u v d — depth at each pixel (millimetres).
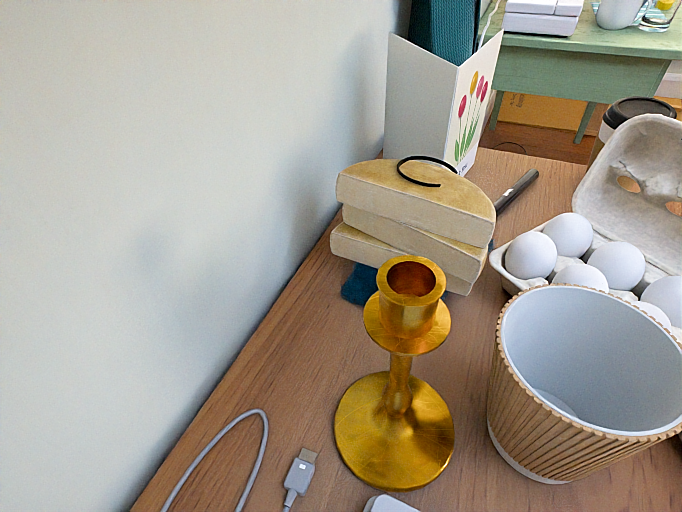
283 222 437
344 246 419
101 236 239
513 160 600
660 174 396
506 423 280
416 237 374
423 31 624
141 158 250
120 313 267
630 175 414
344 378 367
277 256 445
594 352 306
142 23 229
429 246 370
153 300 291
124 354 280
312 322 410
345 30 455
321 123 459
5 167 187
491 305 419
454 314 413
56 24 191
